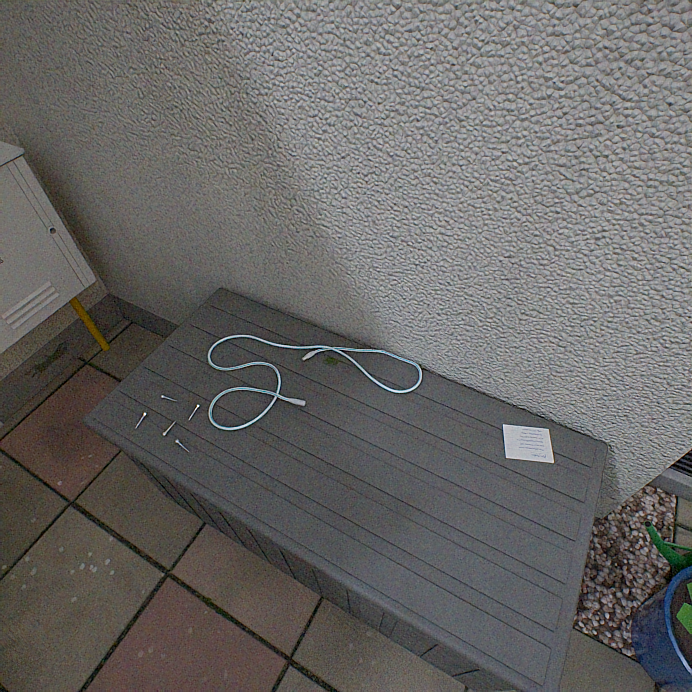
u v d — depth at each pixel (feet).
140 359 6.230
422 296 3.282
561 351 2.988
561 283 2.627
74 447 5.362
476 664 2.433
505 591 2.630
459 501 2.991
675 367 2.631
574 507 2.951
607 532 4.588
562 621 2.528
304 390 3.608
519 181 2.327
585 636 3.986
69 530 4.715
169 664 3.927
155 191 4.030
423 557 2.768
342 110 2.546
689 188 1.957
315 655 3.953
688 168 1.907
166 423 3.449
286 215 3.396
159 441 3.337
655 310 2.445
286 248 3.674
